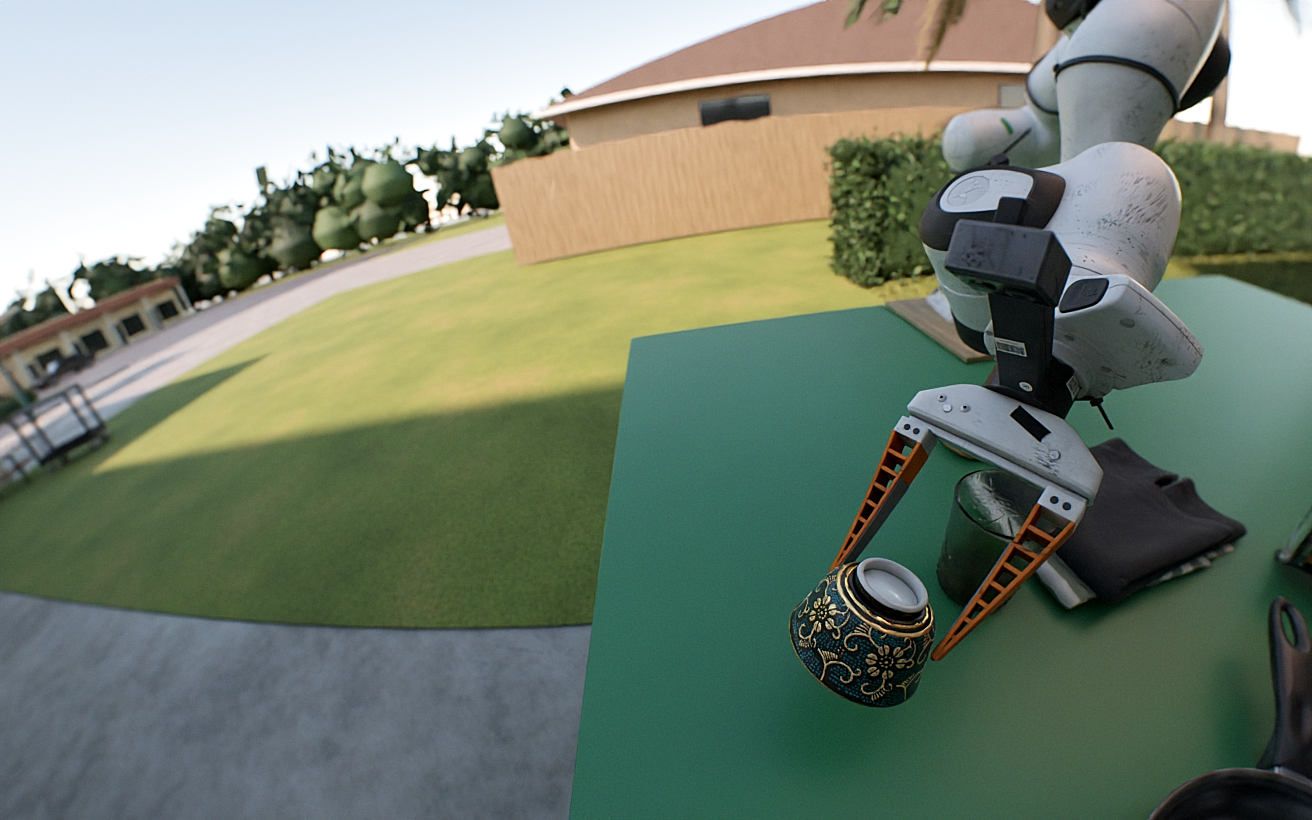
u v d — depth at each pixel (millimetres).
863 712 272
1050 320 182
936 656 212
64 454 3714
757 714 288
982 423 240
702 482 527
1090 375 210
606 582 419
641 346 942
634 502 516
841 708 278
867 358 729
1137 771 182
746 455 557
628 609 388
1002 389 234
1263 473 325
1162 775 174
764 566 404
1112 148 214
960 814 201
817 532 427
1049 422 212
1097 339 186
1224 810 135
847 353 758
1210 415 424
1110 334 176
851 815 218
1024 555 206
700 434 616
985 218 259
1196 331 611
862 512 280
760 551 421
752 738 274
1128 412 472
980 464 459
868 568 246
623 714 304
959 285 314
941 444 503
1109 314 167
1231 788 135
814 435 568
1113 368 195
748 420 626
